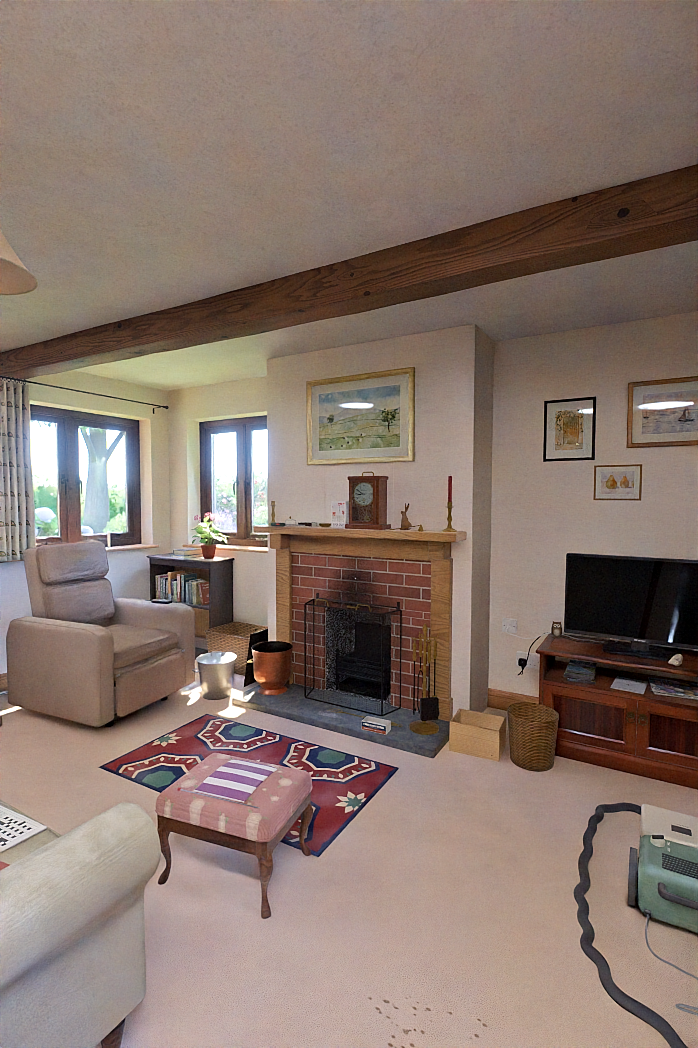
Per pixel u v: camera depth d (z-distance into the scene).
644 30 1.089
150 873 1.203
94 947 1.147
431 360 3.063
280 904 1.732
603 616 2.758
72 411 4.174
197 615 4.680
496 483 3.297
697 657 2.627
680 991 1.429
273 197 1.698
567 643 2.876
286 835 2.075
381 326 2.974
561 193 1.673
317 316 2.370
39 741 2.885
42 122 1.360
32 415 3.928
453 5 1.035
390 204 1.737
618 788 2.428
